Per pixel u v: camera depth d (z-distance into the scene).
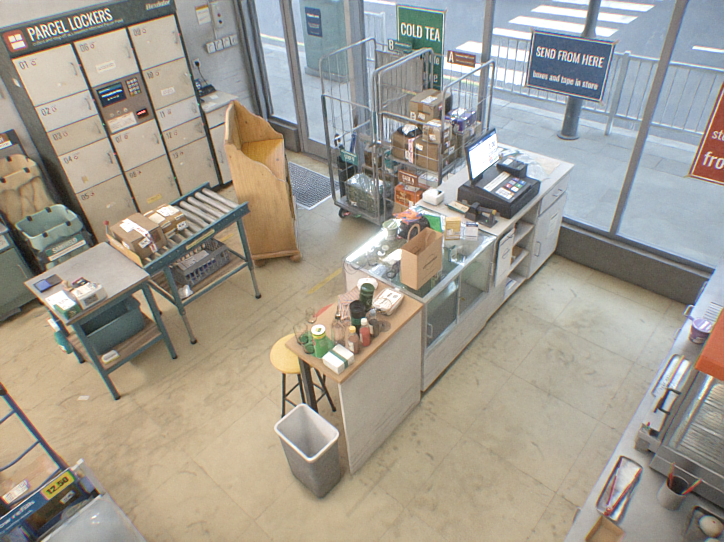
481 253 3.270
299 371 2.963
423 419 3.373
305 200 5.499
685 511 1.980
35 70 3.959
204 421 3.464
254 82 6.061
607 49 3.536
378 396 2.949
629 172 3.841
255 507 2.995
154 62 4.618
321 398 3.311
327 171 5.959
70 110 4.250
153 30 4.504
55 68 4.053
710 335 1.768
